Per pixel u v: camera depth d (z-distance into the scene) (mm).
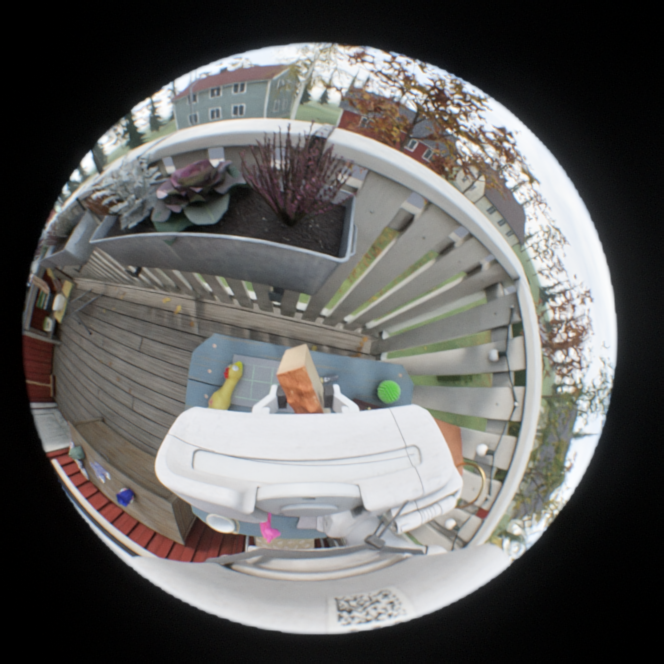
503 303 340
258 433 98
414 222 300
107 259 458
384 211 296
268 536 195
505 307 333
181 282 798
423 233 320
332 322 1117
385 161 171
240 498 53
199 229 201
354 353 1273
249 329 1156
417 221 293
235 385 411
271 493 57
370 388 493
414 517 52
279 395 148
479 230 222
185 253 217
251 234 218
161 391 903
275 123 145
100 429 502
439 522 277
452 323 564
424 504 59
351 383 483
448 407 495
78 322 619
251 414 114
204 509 57
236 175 197
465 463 154
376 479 71
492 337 390
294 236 233
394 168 179
